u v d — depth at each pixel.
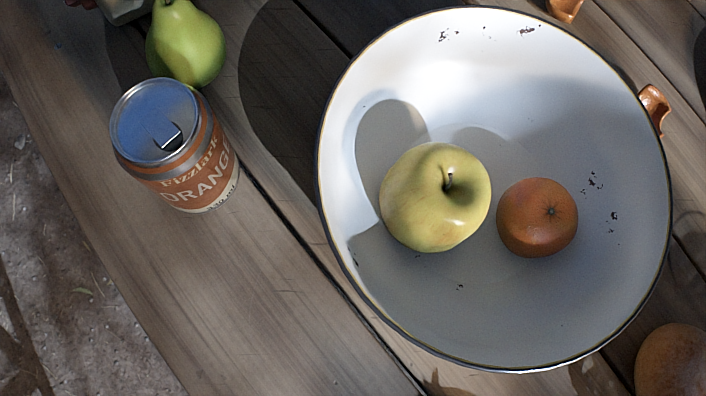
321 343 0.322
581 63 0.304
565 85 0.327
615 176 0.315
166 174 0.245
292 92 0.372
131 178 0.351
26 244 1.087
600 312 0.269
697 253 0.342
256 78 0.375
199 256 0.336
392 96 0.339
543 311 0.301
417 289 0.313
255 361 0.318
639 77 0.385
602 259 0.304
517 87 0.346
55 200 1.120
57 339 1.028
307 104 0.369
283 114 0.366
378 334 0.337
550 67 0.324
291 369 0.317
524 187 0.307
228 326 0.324
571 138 0.338
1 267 1.070
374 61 0.302
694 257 0.341
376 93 0.330
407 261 0.327
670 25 0.405
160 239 0.339
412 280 0.317
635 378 0.299
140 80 0.374
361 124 0.329
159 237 0.339
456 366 0.319
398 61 0.322
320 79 0.375
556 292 0.308
